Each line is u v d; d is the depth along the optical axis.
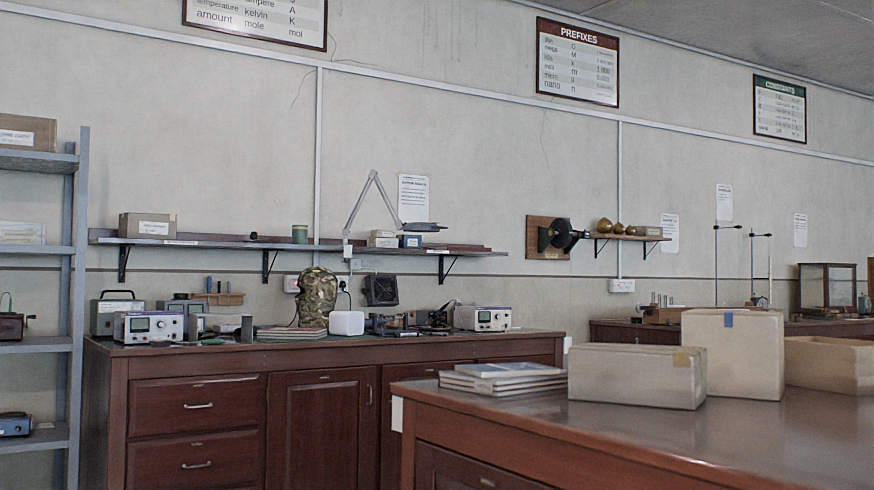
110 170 3.498
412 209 4.399
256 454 3.078
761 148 6.345
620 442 1.275
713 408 1.607
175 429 2.904
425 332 3.718
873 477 1.055
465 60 4.656
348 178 4.181
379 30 4.322
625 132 5.430
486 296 4.686
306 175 4.042
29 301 3.297
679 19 5.246
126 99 3.547
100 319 3.232
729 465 1.113
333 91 4.147
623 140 5.416
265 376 3.128
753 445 1.251
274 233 3.931
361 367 3.354
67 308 3.368
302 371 3.198
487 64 4.750
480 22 4.730
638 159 5.497
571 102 5.143
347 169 4.179
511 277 4.802
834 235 6.932
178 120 3.677
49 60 3.371
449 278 4.536
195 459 2.938
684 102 5.807
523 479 1.488
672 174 5.701
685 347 1.715
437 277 4.488
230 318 3.788
